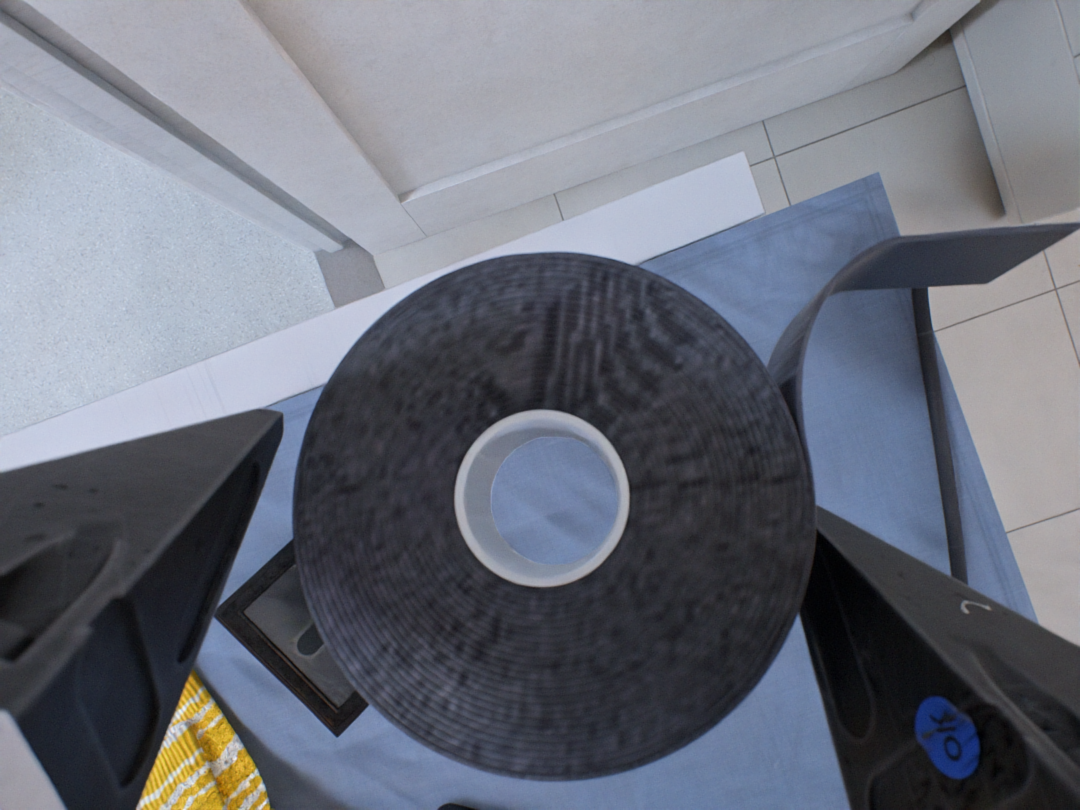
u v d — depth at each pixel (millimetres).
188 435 92
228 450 91
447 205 1037
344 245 1193
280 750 301
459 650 101
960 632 85
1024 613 294
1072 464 1204
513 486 293
